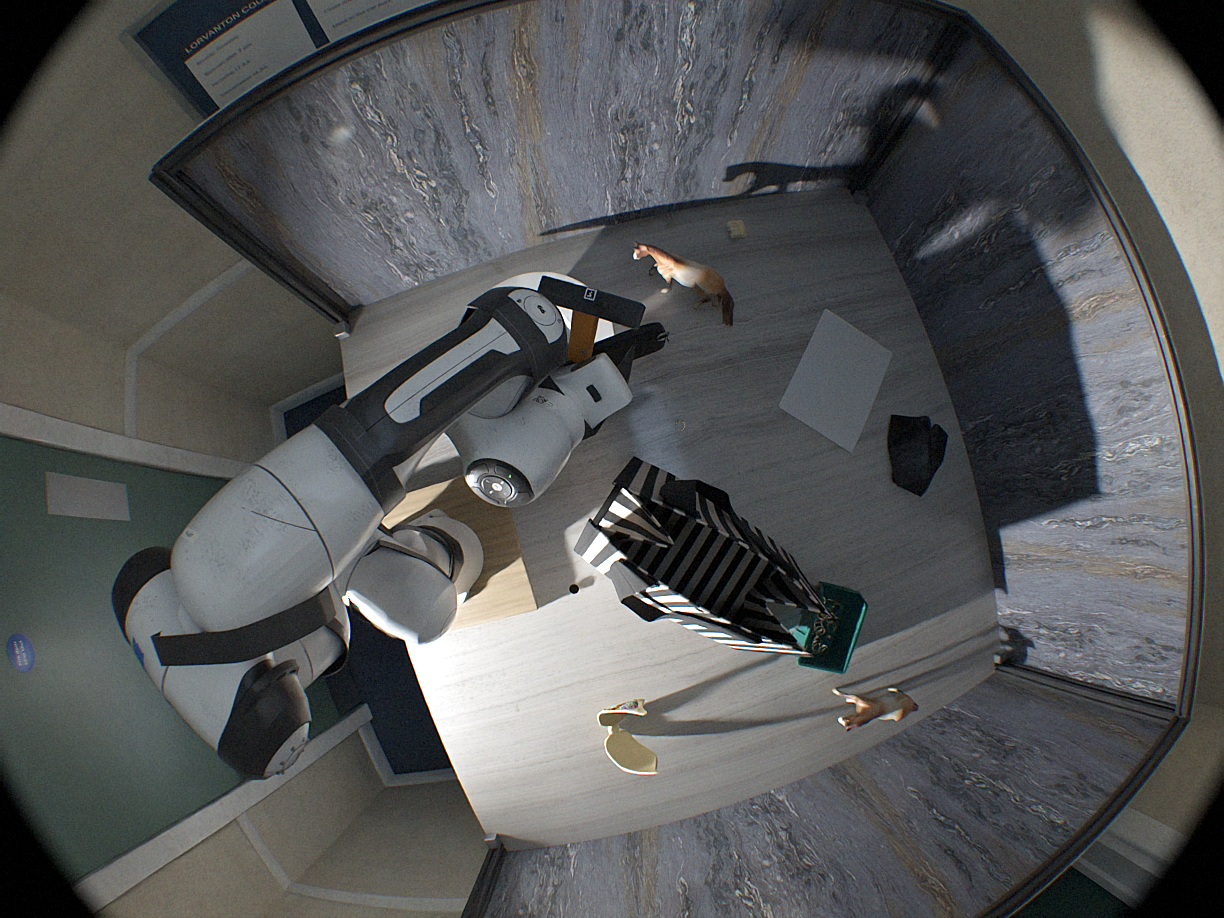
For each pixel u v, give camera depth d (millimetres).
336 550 319
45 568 465
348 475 323
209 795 709
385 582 555
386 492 346
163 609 247
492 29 450
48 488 529
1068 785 380
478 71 519
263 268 696
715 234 1036
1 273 320
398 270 942
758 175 957
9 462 395
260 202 575
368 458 322
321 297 898
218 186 487
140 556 260
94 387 773
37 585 423
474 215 857
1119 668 470
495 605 926
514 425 502
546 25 468
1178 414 323
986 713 763
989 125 538
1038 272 593
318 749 1294
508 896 680
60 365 617
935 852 457
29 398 488
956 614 925
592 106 657
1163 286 357
